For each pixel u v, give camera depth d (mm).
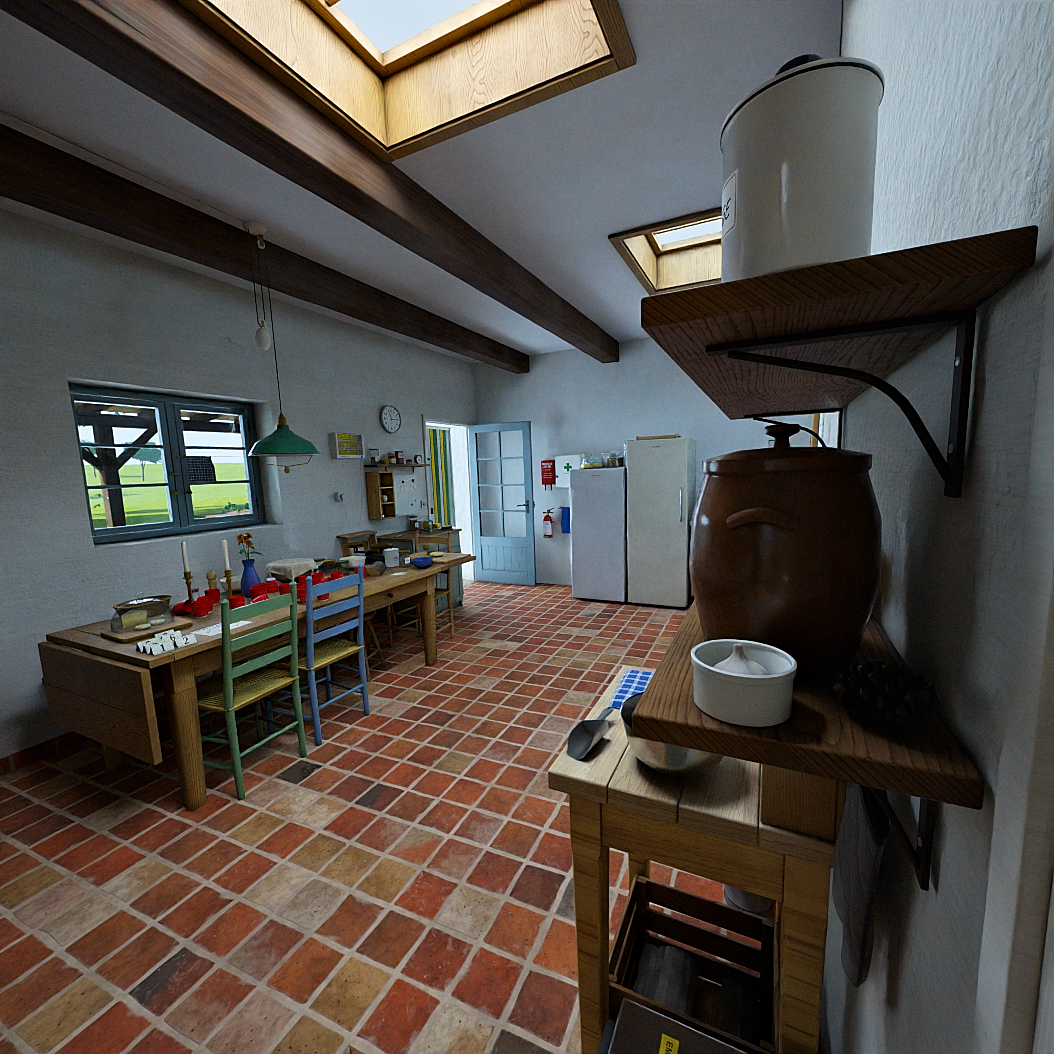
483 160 2170
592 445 5719
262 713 3033
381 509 4834
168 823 2085
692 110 1907
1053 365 246
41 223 2554
